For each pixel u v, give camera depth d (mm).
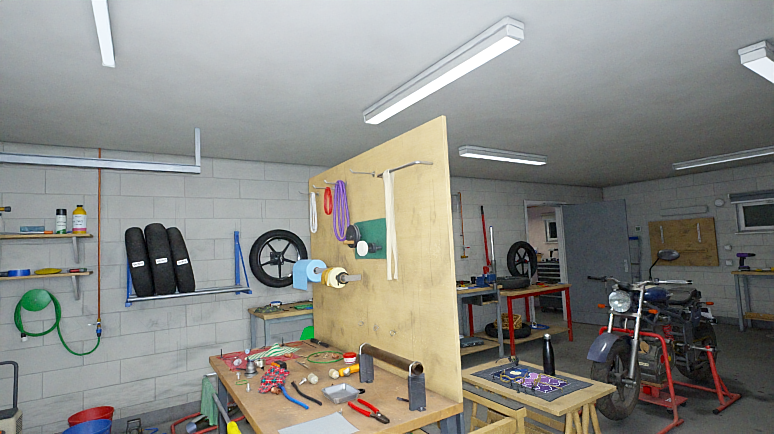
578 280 6560
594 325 6333
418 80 2177
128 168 2402
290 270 4121
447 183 1368
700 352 3664
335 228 2007
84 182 3248
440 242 1391
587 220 6457
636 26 1788
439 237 1395
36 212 3069
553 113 2967
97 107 2424
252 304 3884
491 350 5163
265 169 4071
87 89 2164
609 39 1894
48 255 3086
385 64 2040
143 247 2925
